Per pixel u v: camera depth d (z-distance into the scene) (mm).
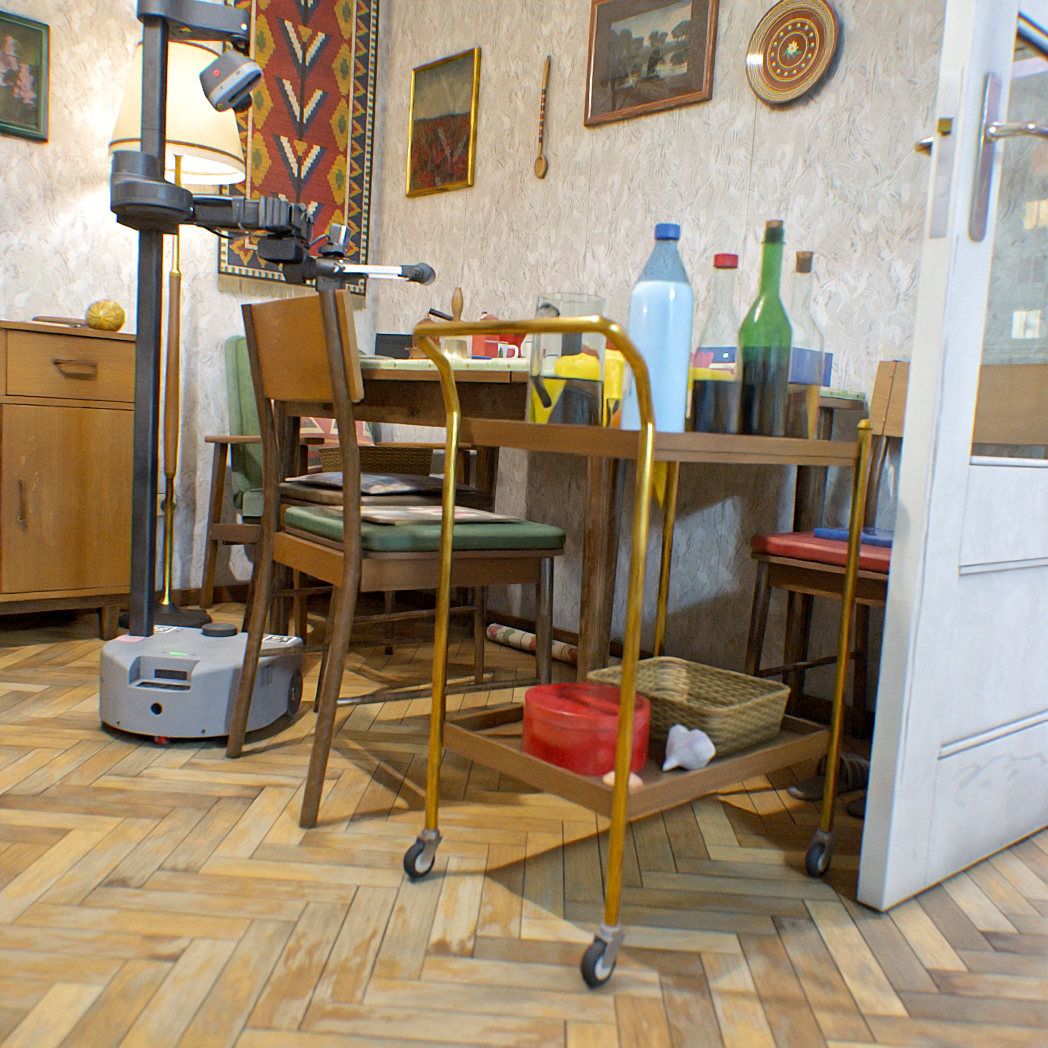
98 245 2901
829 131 2290
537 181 2968
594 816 1695
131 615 2067
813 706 2349
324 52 3304
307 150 3306
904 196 2168
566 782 1244
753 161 2436
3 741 1876
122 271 2955
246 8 3108
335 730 2062
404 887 1399
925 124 2131
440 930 1288
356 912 1321
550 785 1265
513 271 3052
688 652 2615
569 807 1728
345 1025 1077
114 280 2943
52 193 2802
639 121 2686
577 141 2849
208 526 3130
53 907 1285
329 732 1574
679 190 2597
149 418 2024
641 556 1141
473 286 3185
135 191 1807
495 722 1490
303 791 1725
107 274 2927
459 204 3223
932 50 2116
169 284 2835
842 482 2290
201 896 1337
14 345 2422
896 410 2134
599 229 2798
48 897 1309
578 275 2859
